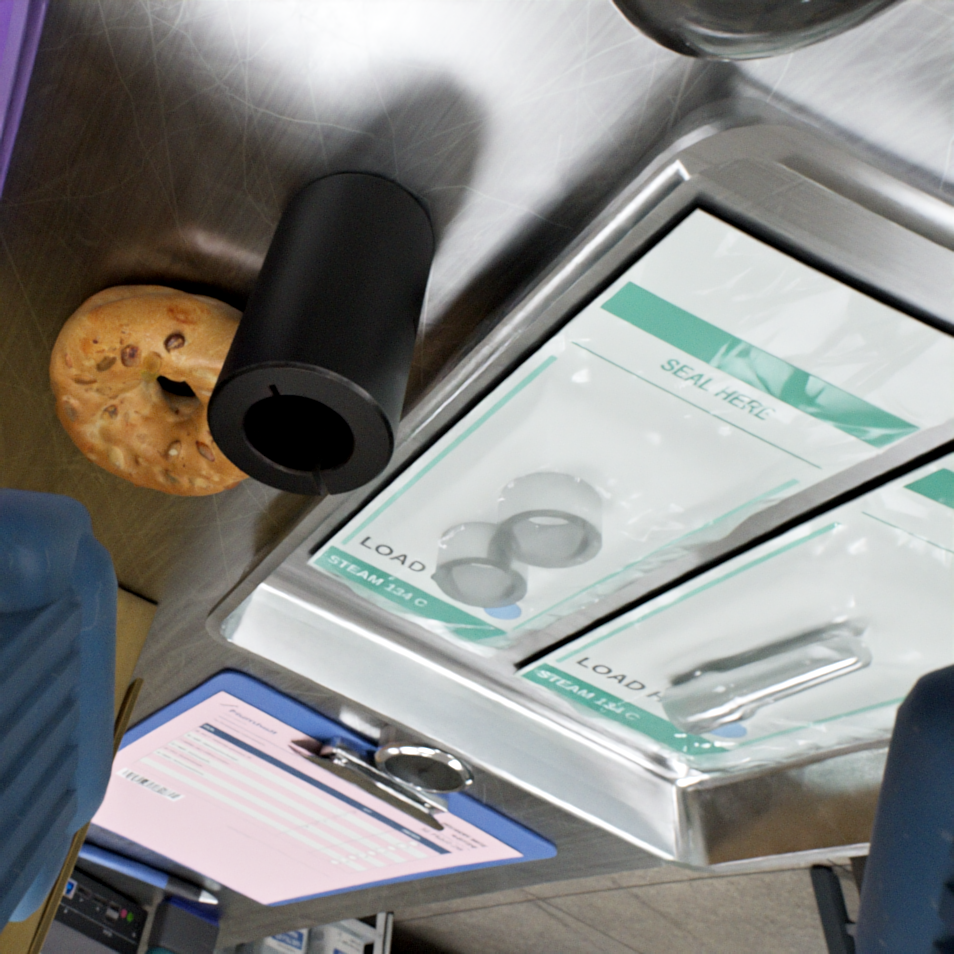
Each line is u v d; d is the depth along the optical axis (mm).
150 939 810
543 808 487
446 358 262
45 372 323
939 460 253
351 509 336
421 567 347
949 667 72
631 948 3155
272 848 645
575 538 299
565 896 2998
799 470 266
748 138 171
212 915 831
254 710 485
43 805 78
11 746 70
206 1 211
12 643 70
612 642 352
